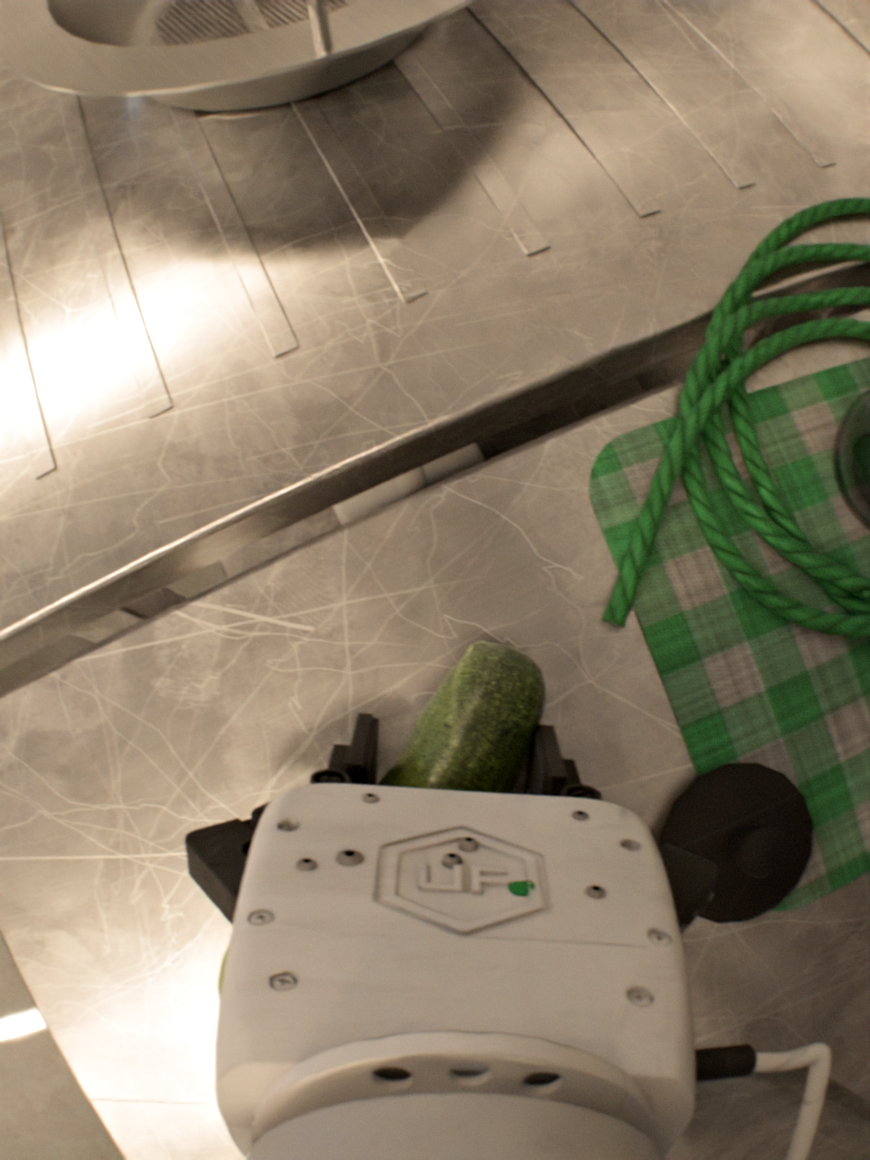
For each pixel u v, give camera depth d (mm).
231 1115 122
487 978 138
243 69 279
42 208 357
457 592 313
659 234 346
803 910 285
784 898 278
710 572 312
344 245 345
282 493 322
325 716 303
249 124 364
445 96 365
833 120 366
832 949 281
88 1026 276
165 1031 276
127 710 304
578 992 136
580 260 343
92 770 299
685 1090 119
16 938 283
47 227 354
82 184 357
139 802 296
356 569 315
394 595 313
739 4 388
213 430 327
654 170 354
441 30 378
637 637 308
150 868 291
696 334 351
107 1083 270
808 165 358
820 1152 162
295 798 198
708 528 307
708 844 280
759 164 357
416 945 146
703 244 345
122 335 336
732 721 300
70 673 307
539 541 316
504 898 165
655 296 339
